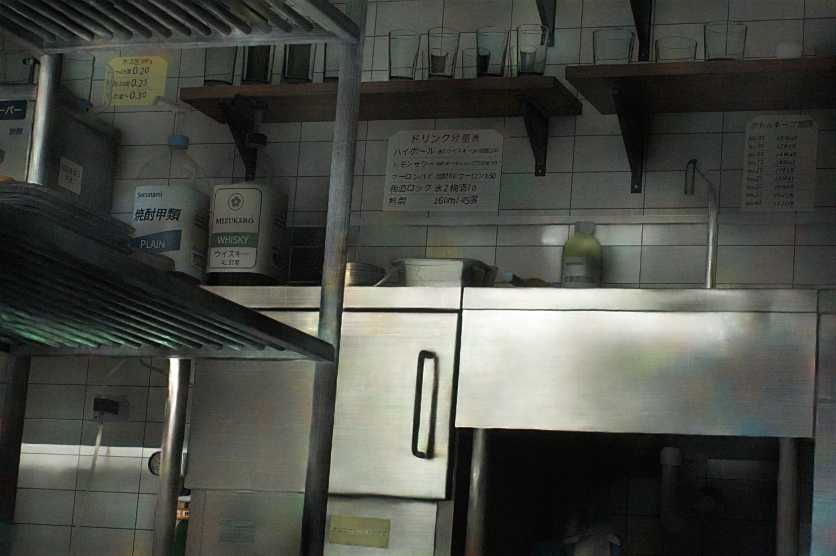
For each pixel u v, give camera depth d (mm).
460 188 4306
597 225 4189
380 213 4359
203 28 2657
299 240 4412
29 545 4493
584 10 4289
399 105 4266
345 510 3648
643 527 4038
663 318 3480
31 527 4500
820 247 4024
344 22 2580
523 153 4275
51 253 2046
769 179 4084
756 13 4160
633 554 4034
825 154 4056
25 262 2107
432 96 4181
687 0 4216
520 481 3917
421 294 3634
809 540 3924
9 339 2654
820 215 4024
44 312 2411
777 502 3381
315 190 4422
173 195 4228
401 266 3759
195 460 3727
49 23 2687
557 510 4104
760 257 4061
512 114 4271
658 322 3481
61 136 4328
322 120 4428
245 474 3688
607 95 4083
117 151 4548
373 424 3622
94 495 4463
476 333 3589
